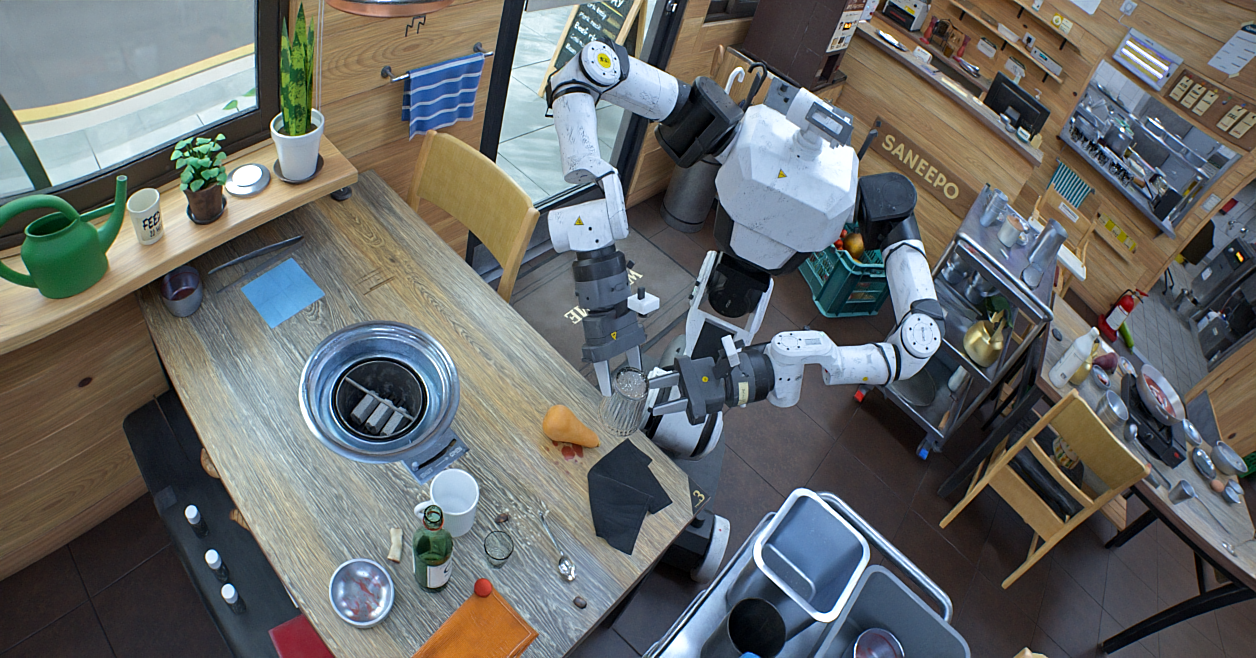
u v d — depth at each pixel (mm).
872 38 2870
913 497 2403
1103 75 6529
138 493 1496
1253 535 1771
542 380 1350
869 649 971
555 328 2446
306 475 1050
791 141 1204
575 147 1005
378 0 603
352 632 903
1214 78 3010
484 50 1672
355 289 1359
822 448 2441
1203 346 4732
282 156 1207
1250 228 5984
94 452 1290
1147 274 3757
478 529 1093
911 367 1109
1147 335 4375
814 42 2556
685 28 2469
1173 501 1735
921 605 911
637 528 1184
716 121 1182
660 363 2074
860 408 2651
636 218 3062
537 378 1349
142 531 1450
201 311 1186
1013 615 2131
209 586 1084
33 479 1171
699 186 2915
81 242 868
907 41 4102
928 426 2402
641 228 3021
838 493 2315
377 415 1267
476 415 1246
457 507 1101
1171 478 1841
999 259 2130
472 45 1667
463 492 1096
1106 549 2517
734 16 2755
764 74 2654
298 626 1093
